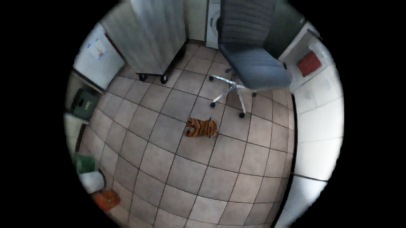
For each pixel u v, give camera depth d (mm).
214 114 912
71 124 480
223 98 977
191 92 982
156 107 907
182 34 907
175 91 978
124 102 907
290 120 939
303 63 734
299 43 793
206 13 758
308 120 659
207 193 661
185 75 1059
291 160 764
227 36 467
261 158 781
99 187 447
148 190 624
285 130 890
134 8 225
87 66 495
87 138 693
